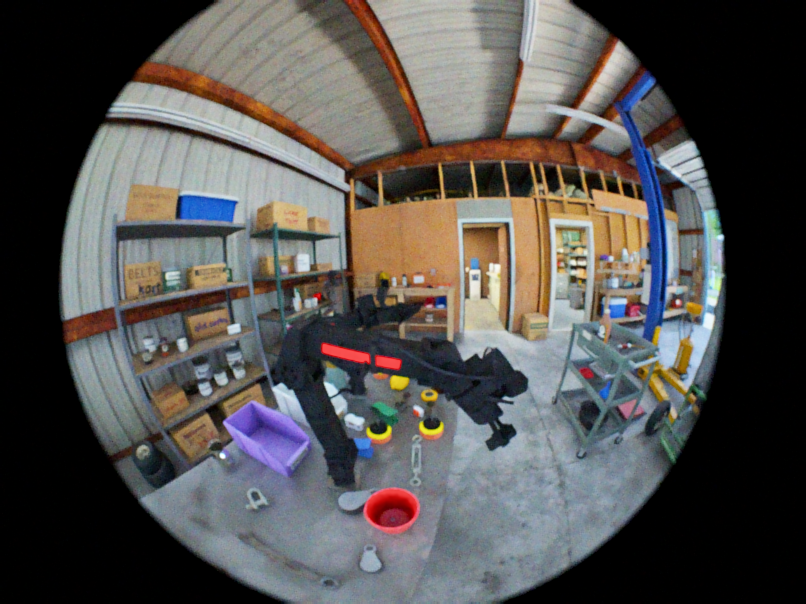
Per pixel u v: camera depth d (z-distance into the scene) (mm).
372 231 3965
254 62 885
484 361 299
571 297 4264
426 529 214
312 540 162
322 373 348
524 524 379
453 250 3532
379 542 182
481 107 2320
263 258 1943
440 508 271
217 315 1319
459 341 3291
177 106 616
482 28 754
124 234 449
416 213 3649
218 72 725
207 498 148
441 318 3701
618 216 2290
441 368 271
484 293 6514
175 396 693
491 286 5549
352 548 159
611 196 2224
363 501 289
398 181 5611
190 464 522
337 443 322
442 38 1024
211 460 291
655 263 923
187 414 707
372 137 3206
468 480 864
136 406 480
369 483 364
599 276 2675
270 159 2201
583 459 621
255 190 2060
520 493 625
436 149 3491
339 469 318
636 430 457
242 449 392
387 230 3867
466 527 502
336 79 1627
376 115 2561
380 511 266
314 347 294
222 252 1713
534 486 631
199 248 1432
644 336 1081
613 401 604
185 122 741
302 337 286
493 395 314
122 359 483
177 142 858
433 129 3096
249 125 1685
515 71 1324
